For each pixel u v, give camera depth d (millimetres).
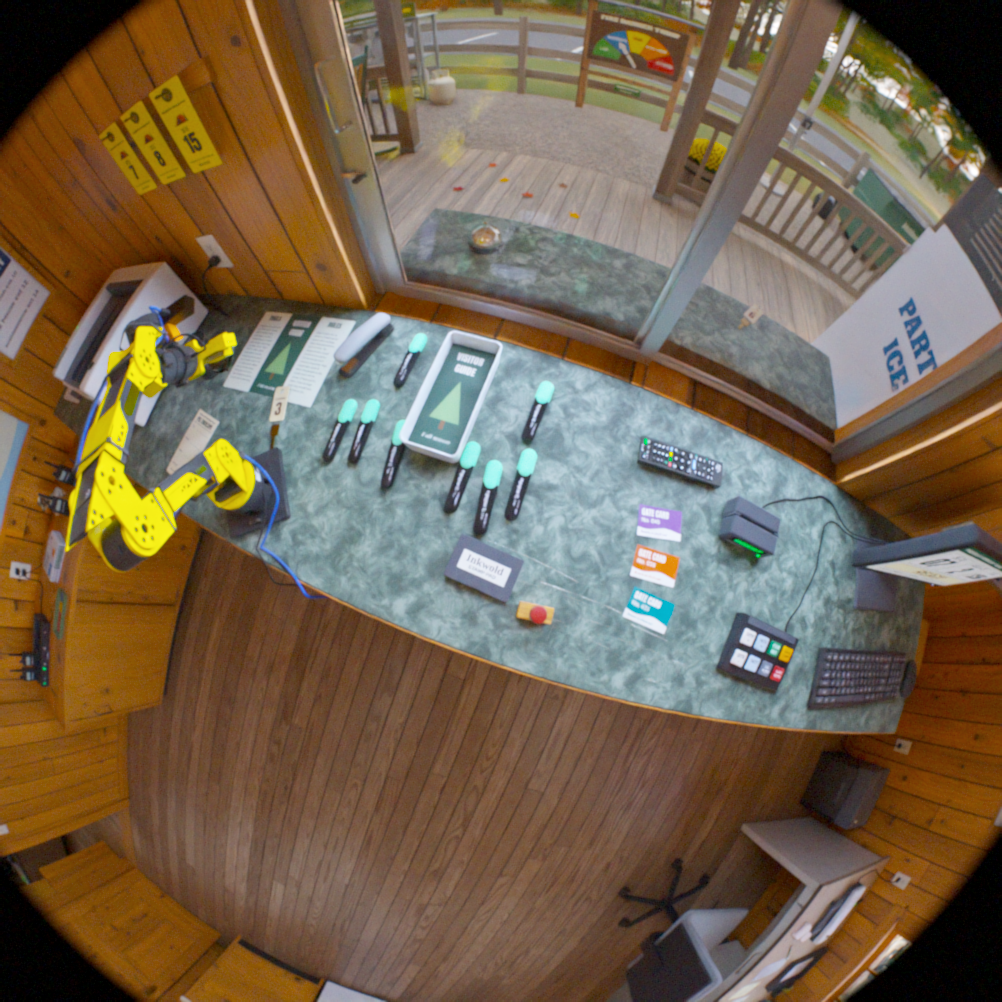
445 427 634
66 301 604
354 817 1247
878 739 980
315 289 686
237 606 1471
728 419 659
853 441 564
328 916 1053
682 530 611
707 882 1025
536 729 1357
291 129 289
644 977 513
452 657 1430
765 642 528
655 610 580
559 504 624
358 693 1394
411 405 668
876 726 481
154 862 996
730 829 1166
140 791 1164
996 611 478
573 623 580
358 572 602
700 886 1017
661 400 667
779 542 601
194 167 308
